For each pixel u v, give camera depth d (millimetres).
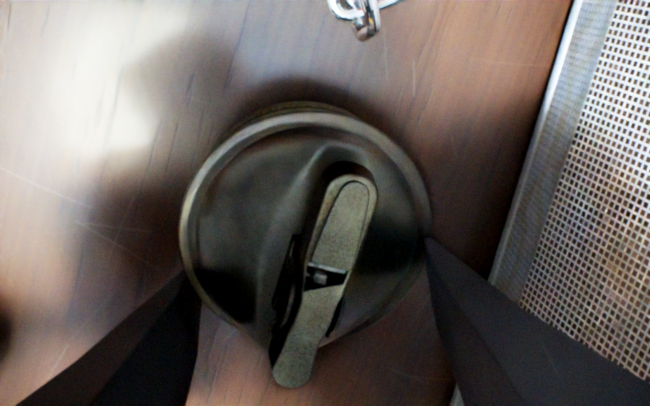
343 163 126
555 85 166
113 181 167
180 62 159
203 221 147
